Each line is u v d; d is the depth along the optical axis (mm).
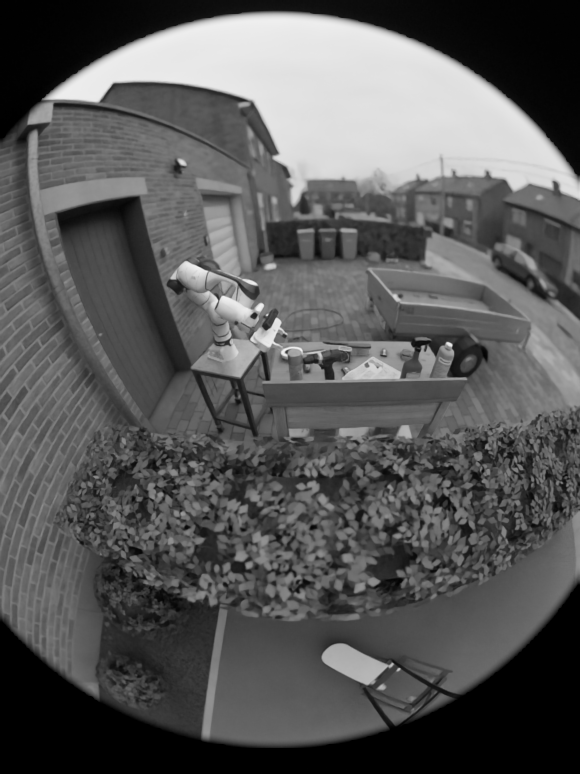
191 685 382
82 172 688
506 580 522
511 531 368
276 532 571
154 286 2006
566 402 1298
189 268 941
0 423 496
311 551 483
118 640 542
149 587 709
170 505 620
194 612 867
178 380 2602
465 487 502
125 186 1157
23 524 473
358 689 329
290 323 3277
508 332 1685
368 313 3309
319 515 568
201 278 935
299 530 519
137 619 537
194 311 2709
